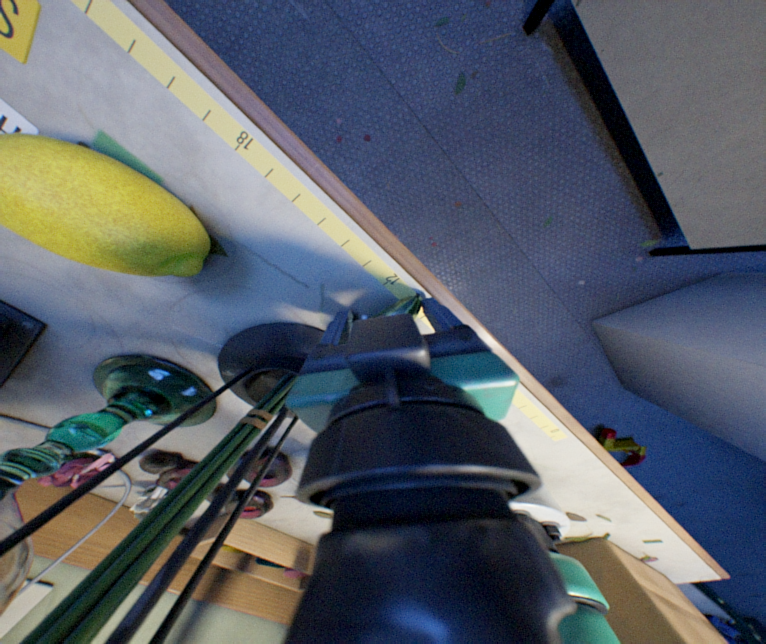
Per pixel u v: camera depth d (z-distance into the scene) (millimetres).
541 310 1055
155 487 299
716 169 584
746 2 395
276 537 347
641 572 292
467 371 60
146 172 131
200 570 90
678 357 776
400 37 673
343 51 693
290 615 379
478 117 748
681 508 1762
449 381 58
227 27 683
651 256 915
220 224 143
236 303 169
